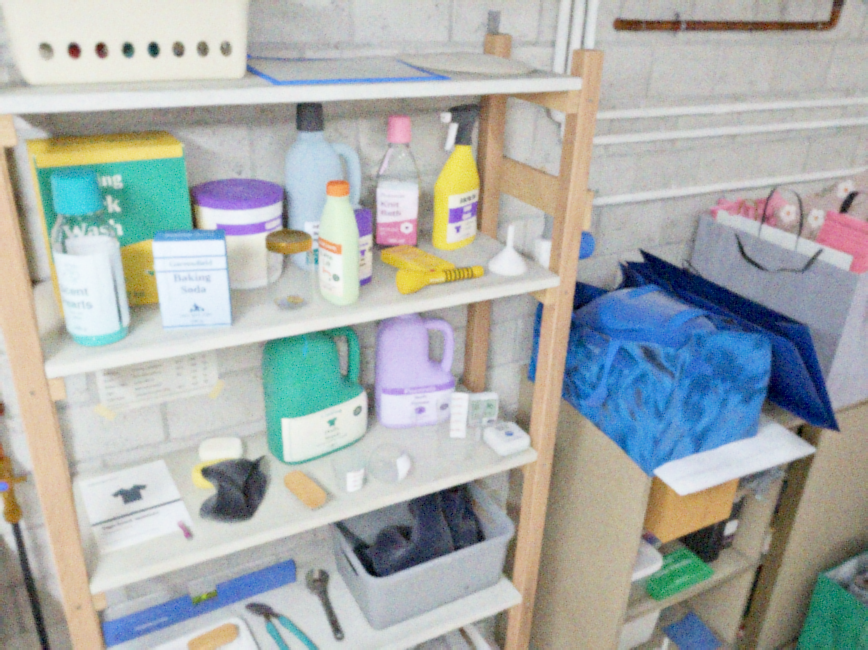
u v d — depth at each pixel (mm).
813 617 1991
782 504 1897
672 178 1827
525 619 1730
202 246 1058
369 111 1400
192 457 1461
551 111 1564
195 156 1279
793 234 1772
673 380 1385
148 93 922
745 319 1575
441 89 1104
